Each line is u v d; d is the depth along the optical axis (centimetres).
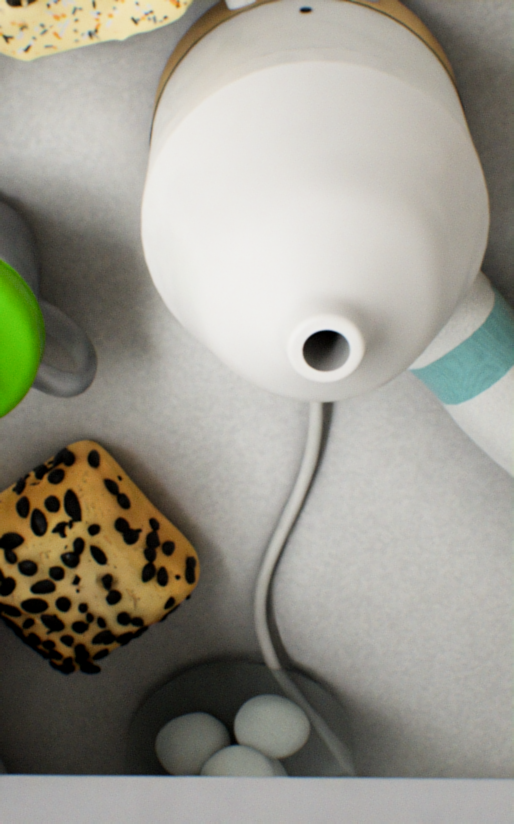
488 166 65.5
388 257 50.5
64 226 66.5
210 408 70.8
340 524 73.9
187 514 73.5
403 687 78.6
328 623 76.6
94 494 69.1
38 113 64.2
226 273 51.1
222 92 53.8
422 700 79.0
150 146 60.7
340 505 73.4
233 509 73.4
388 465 72.4
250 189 51.1
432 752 80.6
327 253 50.0
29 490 70.3
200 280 52.0
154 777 6.0
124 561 69.8
